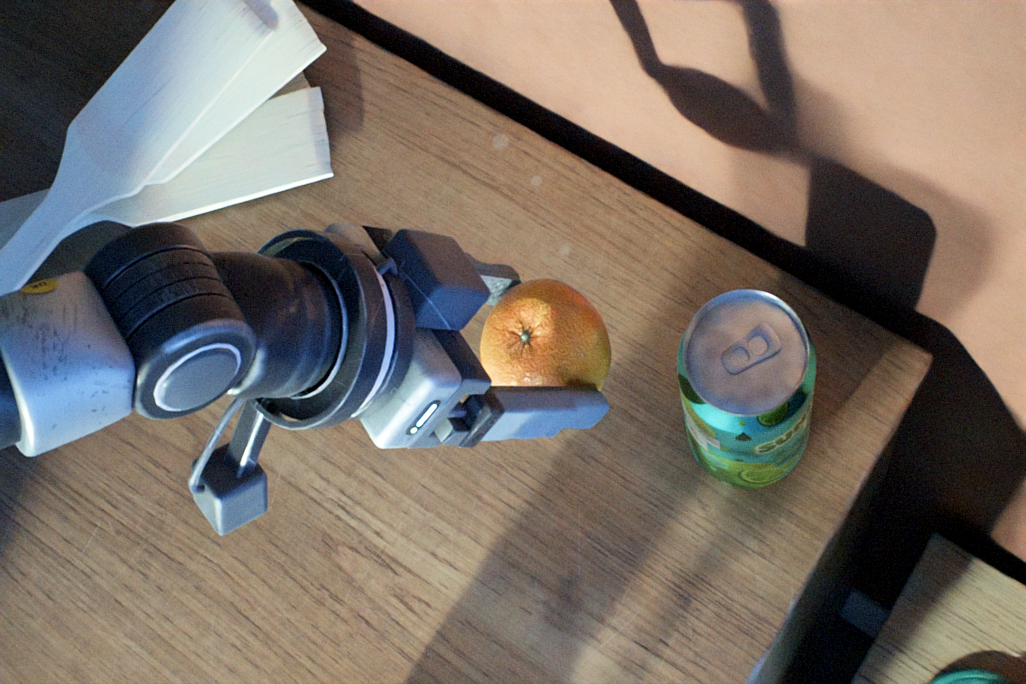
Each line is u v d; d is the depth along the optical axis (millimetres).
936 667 952
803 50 584
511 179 800
